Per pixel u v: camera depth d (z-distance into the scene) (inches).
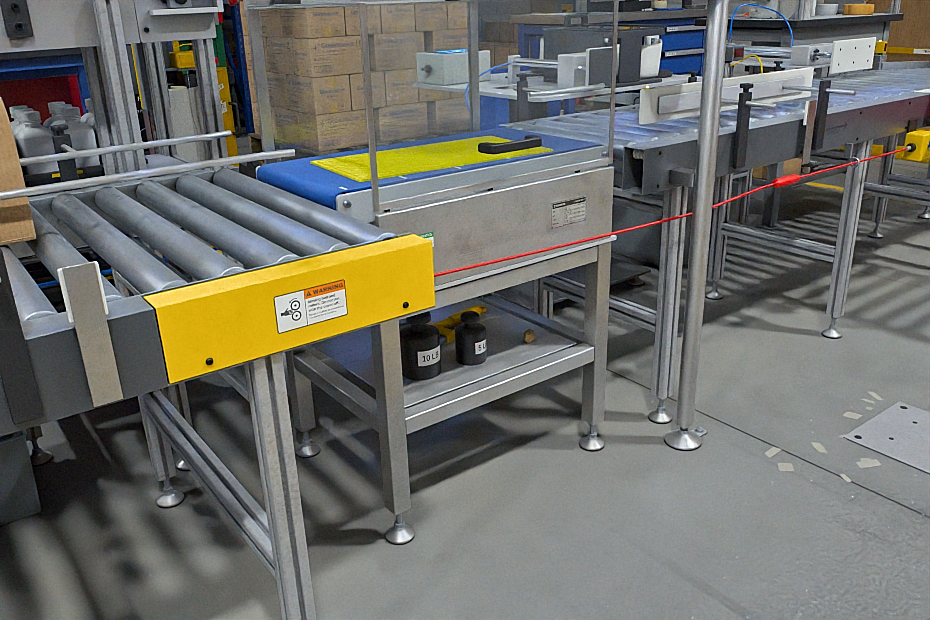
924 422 78.02
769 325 101.85
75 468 75.18
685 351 72.44
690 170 68.23
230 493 51.63
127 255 42.58
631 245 127.70
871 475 70.22
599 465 73.18
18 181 44.14
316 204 51.25
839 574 58.57
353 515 67.23
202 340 37.05
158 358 36.01
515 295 108.30
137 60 88.34
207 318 36.89
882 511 65.37
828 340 97.04
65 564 62.21
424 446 77.18
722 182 104.97
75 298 32.49
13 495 66.76
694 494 68.52
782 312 105.74
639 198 74.74
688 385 73.43
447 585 58.92
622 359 93.87
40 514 68.46
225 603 57.76
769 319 103.67
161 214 61.66
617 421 80.50
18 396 32.28
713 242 108.54
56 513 68.54
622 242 129.13
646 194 74.53
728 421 79.80
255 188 57.12
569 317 106.34
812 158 93.93
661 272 74.81
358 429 80.57
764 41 134.13
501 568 60.49
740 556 60.85
